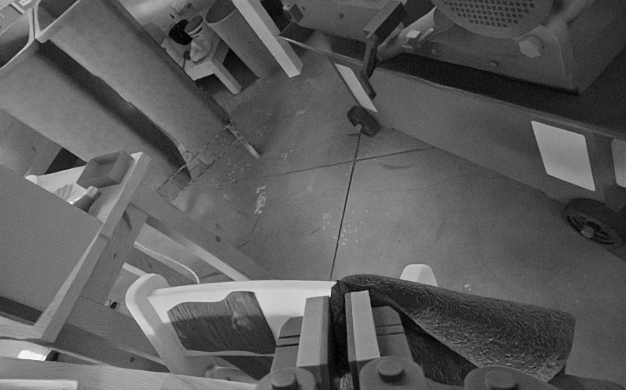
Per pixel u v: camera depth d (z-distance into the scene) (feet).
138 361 4.509
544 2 1.659
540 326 0.458
